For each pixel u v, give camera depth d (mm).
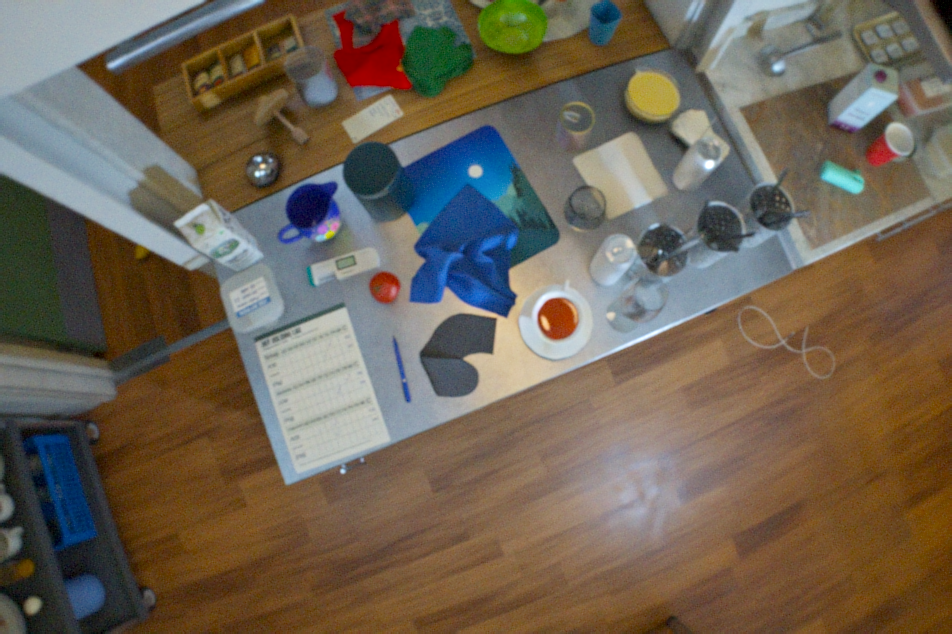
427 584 1966
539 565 1975
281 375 1157
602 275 1118
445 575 1970
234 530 1986
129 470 2011
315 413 1147
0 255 1575
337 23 1267
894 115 1248
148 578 1955
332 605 1953
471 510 2001
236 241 1057
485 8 1199
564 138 1175
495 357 1167
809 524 1987
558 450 2029
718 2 1101
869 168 1224
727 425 2039
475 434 2036
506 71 1251
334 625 1942
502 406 2049
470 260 1180
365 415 1147
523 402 2051
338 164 1227
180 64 2239
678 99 1186
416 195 1207
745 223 1116
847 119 1182
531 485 2013
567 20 1263
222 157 1227
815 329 2085
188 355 2071
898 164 1227
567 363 1165
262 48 1234
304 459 1135
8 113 641
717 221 1148
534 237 1195
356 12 1236
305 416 1146
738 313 2093
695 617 1945
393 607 1954
